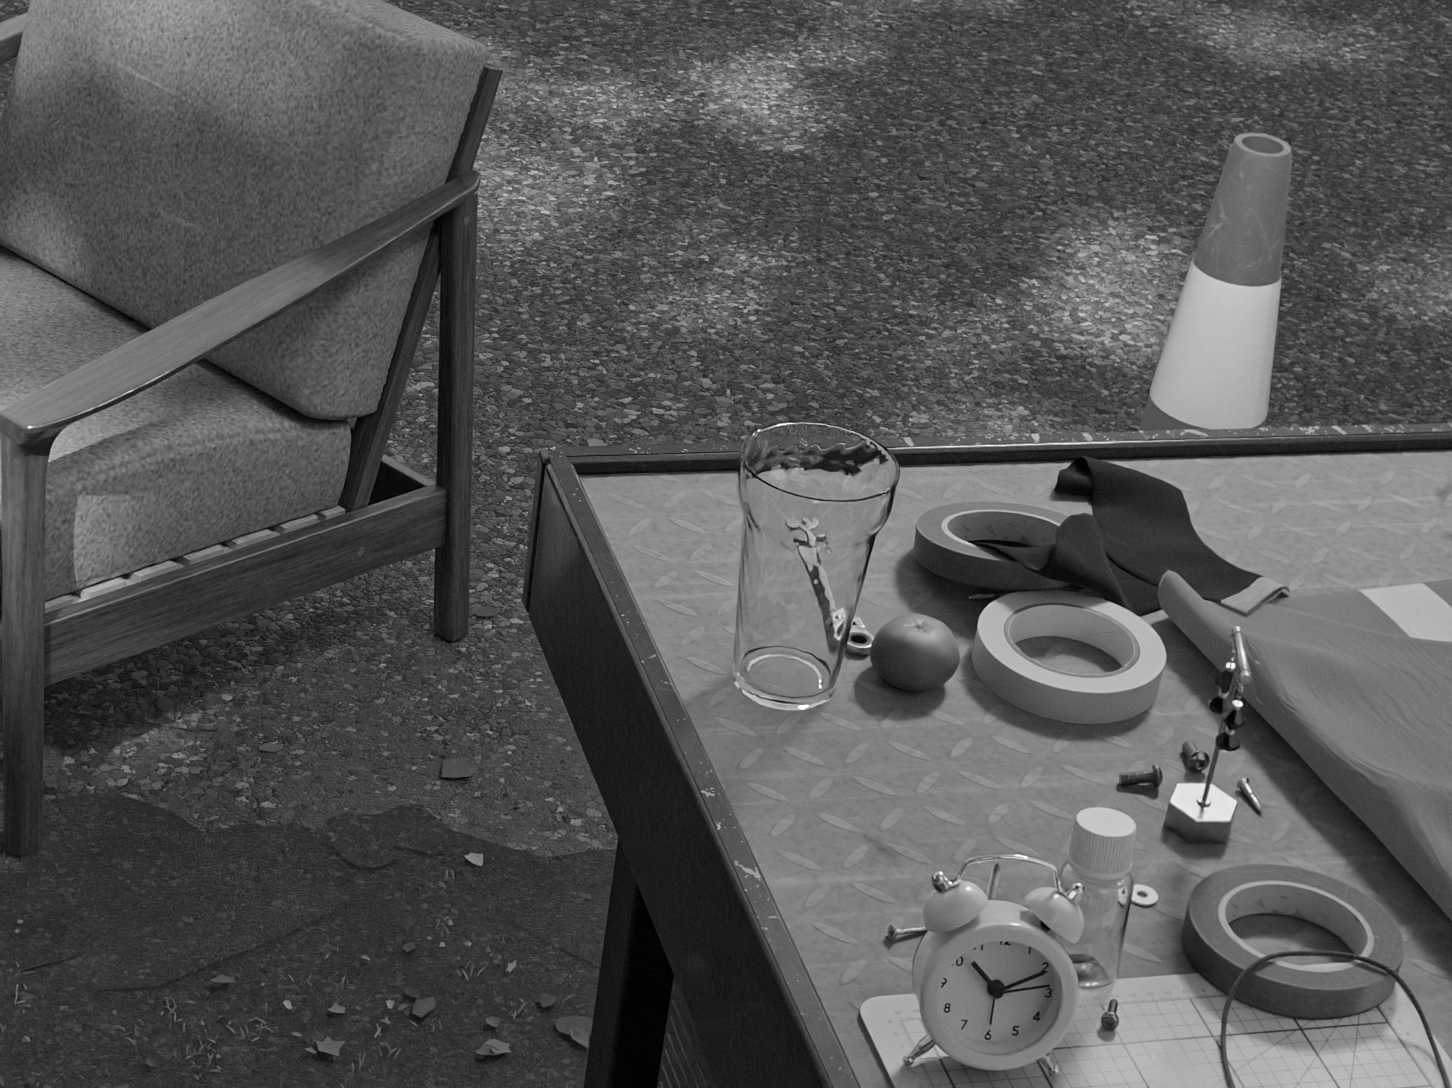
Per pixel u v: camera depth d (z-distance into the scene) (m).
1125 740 1.836
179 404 3.313
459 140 3.348
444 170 3.343
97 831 3.295
